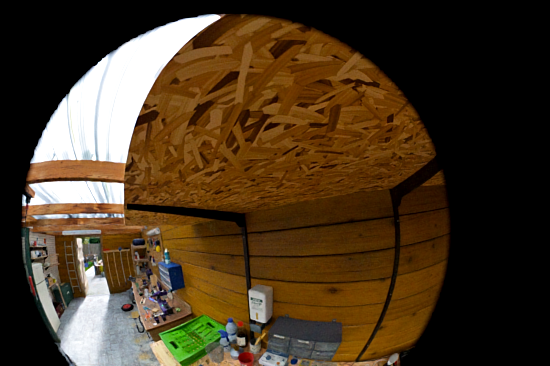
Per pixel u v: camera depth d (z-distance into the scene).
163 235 1.631
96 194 0.632
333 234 0.397
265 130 0.104
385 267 0.221
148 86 0.132
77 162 0.194
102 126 0.165
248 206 0.507
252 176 0.227
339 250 0.378
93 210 0.720
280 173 0.216
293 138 0.114
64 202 0.363
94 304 1.375
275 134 0.110
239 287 0.718
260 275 0.623
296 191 0.331
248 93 0.057
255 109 0.075
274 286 0.569
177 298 1.405
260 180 0.249
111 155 0.378
